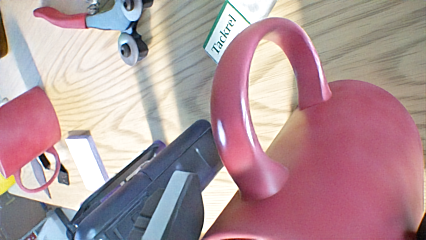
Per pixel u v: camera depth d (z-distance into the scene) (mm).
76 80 298
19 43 370
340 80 136
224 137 83
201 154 170
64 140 392
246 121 79
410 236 73
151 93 230
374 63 124
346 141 93
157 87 222
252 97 175
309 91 127
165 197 82
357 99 116
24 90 430
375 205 73
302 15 137
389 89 124
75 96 315
